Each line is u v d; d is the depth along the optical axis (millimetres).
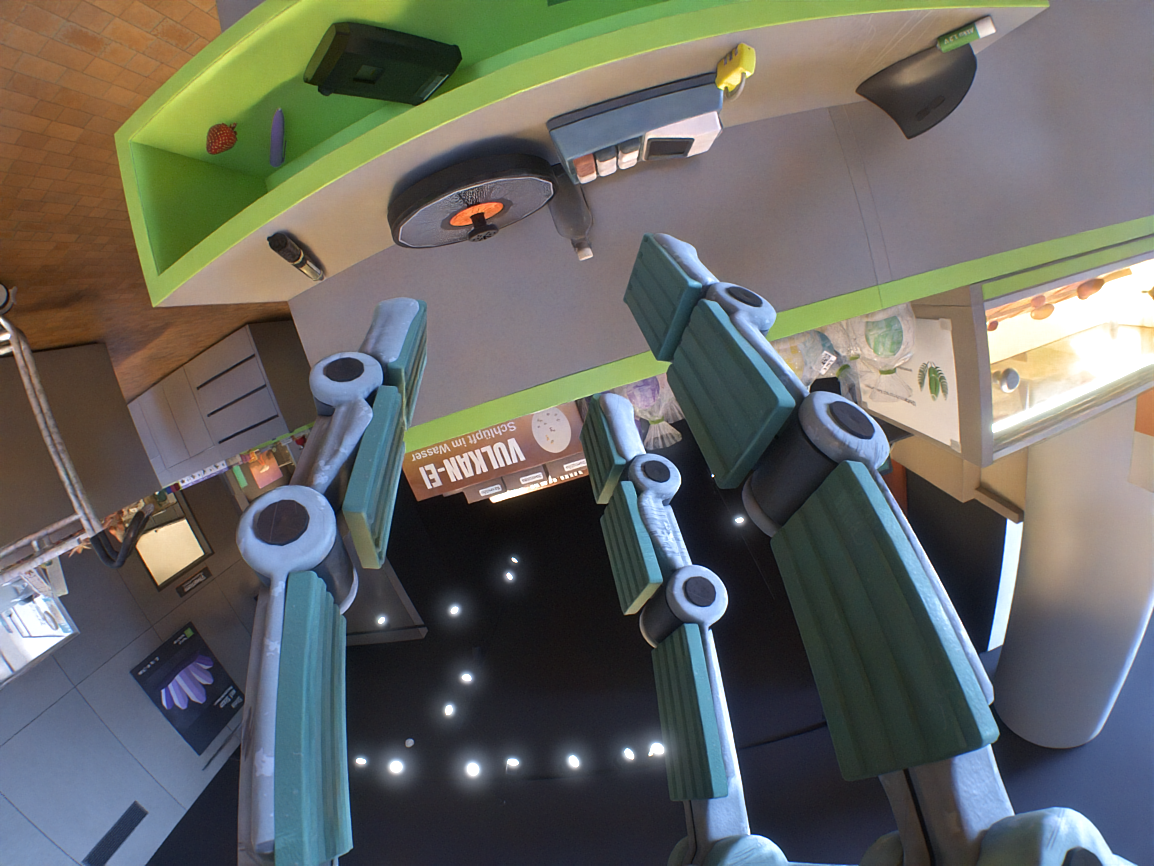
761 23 210
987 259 403
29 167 522
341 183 268
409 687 4945
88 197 735
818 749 2703
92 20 362
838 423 54
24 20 282
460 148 289
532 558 7532
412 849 2709
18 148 463
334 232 350
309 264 365
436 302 475
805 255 429
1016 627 2039
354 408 73
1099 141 330
